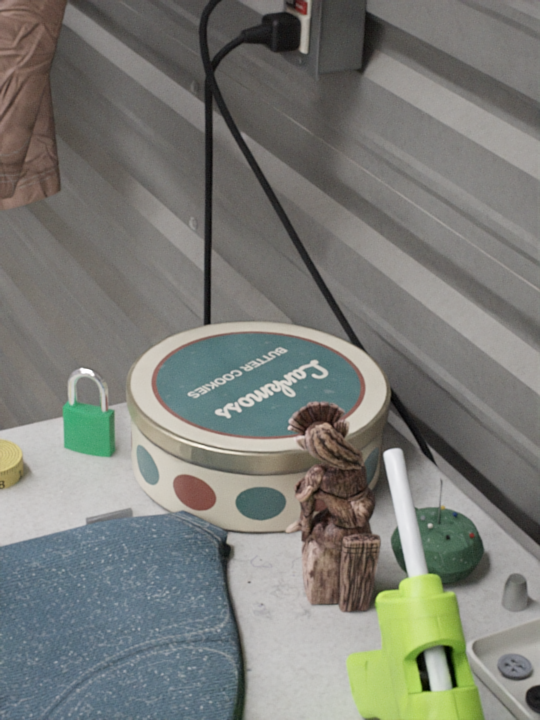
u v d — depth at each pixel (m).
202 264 1.575
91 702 0.897
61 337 2.057
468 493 1.208
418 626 0.810
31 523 1.083
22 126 1.088
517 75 1.017
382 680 0.859
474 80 1.096
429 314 1.181
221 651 0.948
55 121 1.914
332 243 1.301
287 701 0.930
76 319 1.972
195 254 1.591
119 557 1.014
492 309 1.134
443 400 1.188
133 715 0.888
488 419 1.131
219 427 1.071
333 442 0.949
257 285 1.500
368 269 1.253
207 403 1.099
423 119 1.132
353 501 0.979
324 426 0.953
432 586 0.824
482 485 1.197
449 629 0.810
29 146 1.155
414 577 0.827
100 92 1.722
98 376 1.134
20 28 1.050
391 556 1.065
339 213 1.307
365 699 0.899
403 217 1.186
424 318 1.188
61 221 1.998
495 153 1.058
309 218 1.330
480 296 1.145
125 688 0.909
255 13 1.342
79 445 1.162
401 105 1.155
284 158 1.391
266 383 1.128
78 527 1.043
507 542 1.085
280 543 1.073
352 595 1.000
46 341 2.111
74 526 1.082
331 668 0.959
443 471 1.235
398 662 0.825
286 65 1.310
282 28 1.161
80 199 1.859
